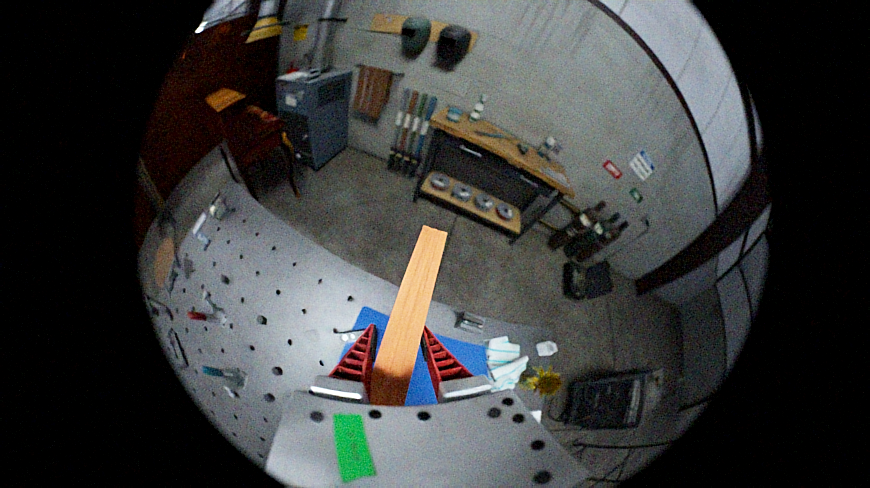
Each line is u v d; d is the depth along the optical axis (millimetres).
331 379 54
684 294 2496
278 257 382
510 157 1214
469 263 1625
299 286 371
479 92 1314
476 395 66
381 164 2006
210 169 886
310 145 1334
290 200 1304
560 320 1528
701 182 822
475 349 440
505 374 374
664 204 1327
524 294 1604
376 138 1858
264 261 350
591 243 1875
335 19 741
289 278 368
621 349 1438
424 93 1342
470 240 1790
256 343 207
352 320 384
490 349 436
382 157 2032
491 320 516
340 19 812
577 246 2012
